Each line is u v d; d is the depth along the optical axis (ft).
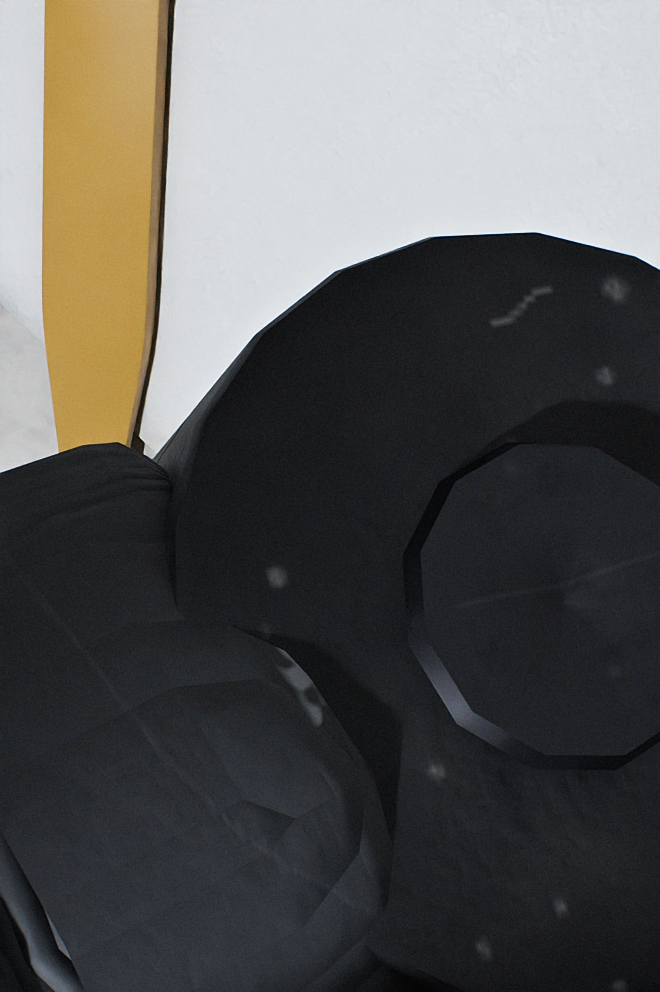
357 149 1.000
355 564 0.169
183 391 1.104
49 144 1.036
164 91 1.012
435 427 0.174
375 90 0.981
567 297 0.180
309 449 0.170
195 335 1.083
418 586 0.168
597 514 0.174
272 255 1.044
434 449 0.173
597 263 0.181
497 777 0.168
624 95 0.944
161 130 1.022
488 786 0.167
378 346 0.174
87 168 1.036
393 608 0.169
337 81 0.985
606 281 0.181
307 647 0.166
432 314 0.176
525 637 0.170
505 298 0.178
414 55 0.966
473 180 0.989
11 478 0.171
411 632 0.168
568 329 0.179
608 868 0.168
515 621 0.170
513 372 0.177
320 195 1.019
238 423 0.169
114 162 1.030
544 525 0.172
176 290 1.073
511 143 0.974
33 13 1.015
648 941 0.168
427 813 0.165
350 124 0.994
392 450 0.172
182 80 1.009
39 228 1.079
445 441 0.174
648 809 0.170
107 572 0.164
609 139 0.957
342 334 0.173
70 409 1.117
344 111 0.991
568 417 0.177
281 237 1.037
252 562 0.167
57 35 1.003
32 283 1.098
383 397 0.173
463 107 0.972
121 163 1.029
